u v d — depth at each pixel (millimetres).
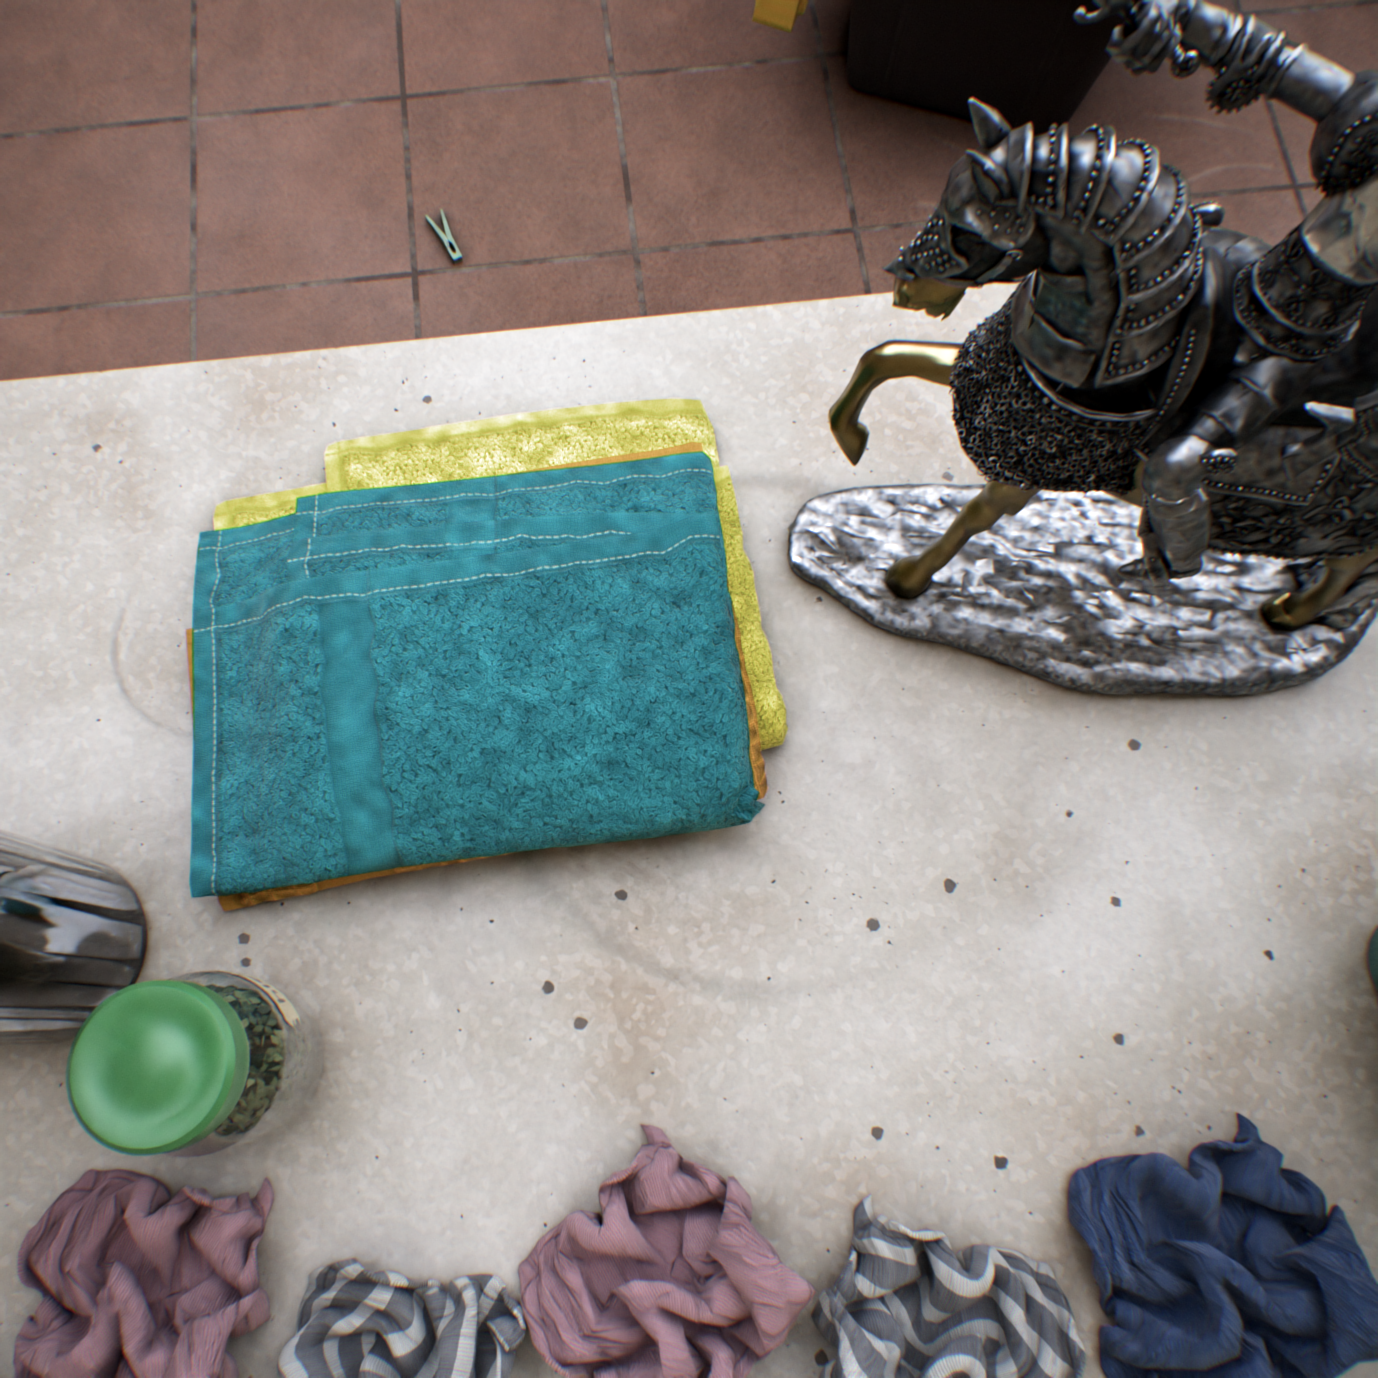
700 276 1426
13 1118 397
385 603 401
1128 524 437
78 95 1524
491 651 395
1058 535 437
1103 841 416
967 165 254
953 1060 396
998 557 435
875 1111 392
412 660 395
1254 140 1467
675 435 456
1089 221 248
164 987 324
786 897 413
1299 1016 398
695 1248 369
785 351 476
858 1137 390
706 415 462
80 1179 385
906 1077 395
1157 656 422
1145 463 311
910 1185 385
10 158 1497
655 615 398
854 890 413
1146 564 331
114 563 455
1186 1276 367
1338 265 253
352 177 1478
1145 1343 357
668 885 415
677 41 1530
